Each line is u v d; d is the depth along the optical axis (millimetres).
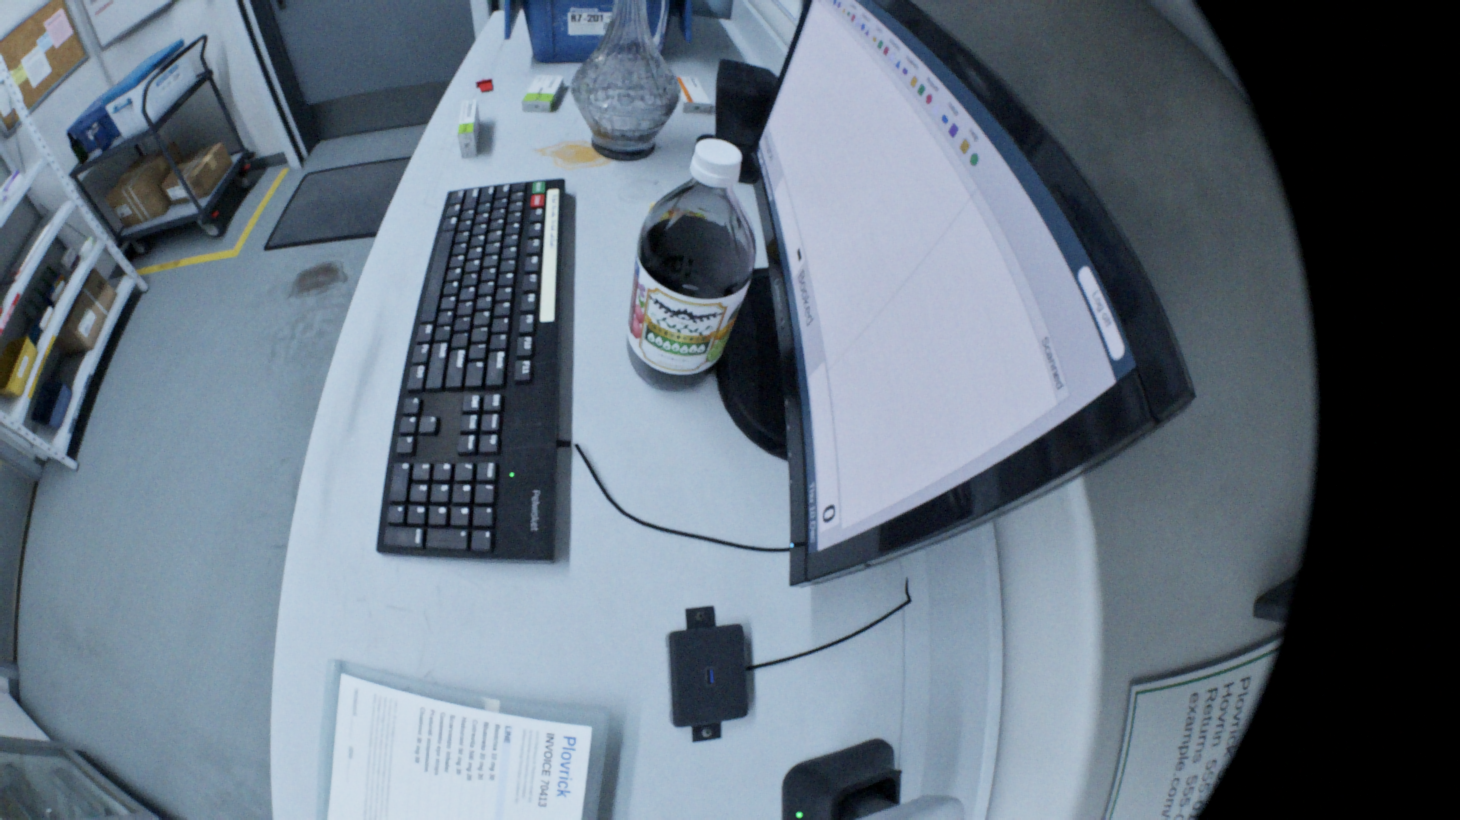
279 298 1711
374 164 2061
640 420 456
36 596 1095
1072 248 105
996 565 290
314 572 395
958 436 177
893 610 362
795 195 390
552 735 304
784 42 705
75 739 838
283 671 351
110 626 1105
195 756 943
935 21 163
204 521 1311
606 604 384
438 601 386
